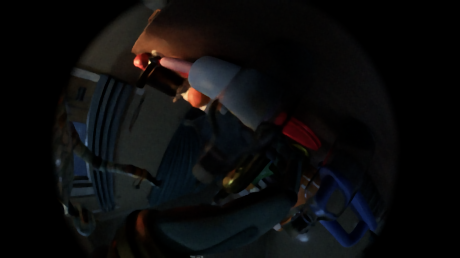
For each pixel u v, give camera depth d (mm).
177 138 1216
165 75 295
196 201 3029
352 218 715
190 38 69
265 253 2260
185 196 2908
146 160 1166
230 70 79
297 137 140
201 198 3305
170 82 336
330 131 73
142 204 1585
